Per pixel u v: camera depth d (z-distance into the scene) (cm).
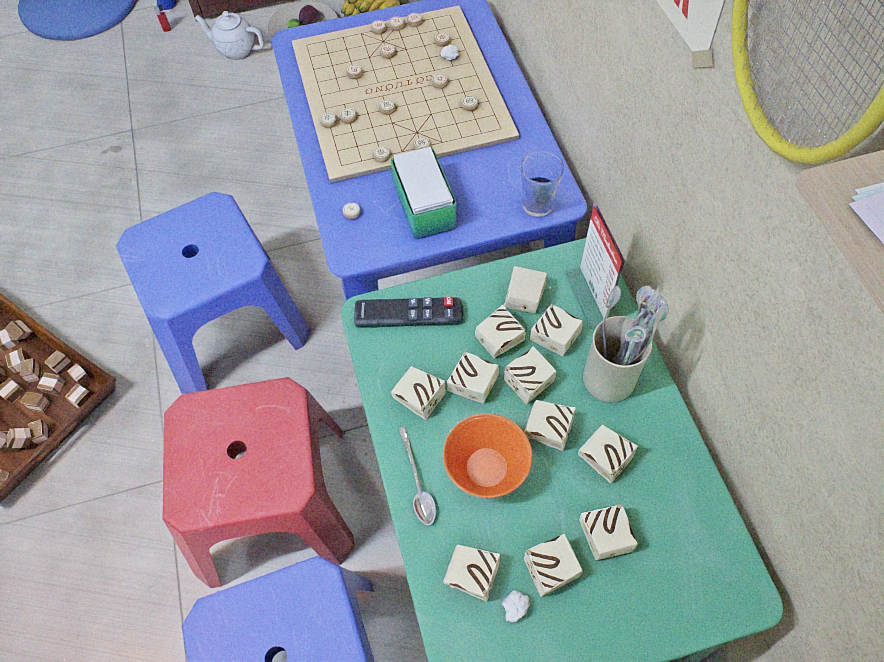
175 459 127.0
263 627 113.0
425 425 107.0
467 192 128.3
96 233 185.2
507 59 144.5
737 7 71.2
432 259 126.4
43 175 195.4
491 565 93.6
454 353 112.7
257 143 198.7
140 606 140.4
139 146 199.5
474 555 94.4
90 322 172.2
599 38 111.0
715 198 90.2
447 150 131.6
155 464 154.5
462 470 101.7
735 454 102.1
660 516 99.4
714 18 80.5
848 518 80.1
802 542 90.7
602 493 101.3
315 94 139.7
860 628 83.2
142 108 206.7
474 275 119.7
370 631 136.9
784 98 72.8
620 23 103.0
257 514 121.8
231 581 142.1
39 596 141.9
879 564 76.9
